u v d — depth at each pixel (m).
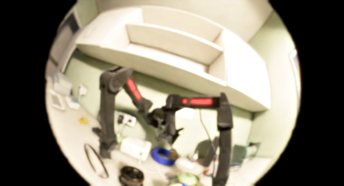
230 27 1.034
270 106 0.468
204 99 0.311
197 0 0.810
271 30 0.317
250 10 0.450
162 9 0.622
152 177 0.215
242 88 0.447
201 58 0.755
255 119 0.660
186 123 0.646
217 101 0.276
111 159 0.210
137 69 0.661
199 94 0.730
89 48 0.497
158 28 0.568
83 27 0.693
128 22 0.587
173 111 0.413
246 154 0.344
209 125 0.659
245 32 0.930
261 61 0.626
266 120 0.464
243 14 0.633
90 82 0.628
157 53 0.790
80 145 0.127
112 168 0.157
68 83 0.370
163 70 0.542
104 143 0.240
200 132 0.634
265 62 0.645
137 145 0.379
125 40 0.696
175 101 0.382
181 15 0.651
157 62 0.470
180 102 0.369
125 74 0.269
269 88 0.526
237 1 0.469
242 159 0.341
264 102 0.454
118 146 0.345
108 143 0.221
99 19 0.538
